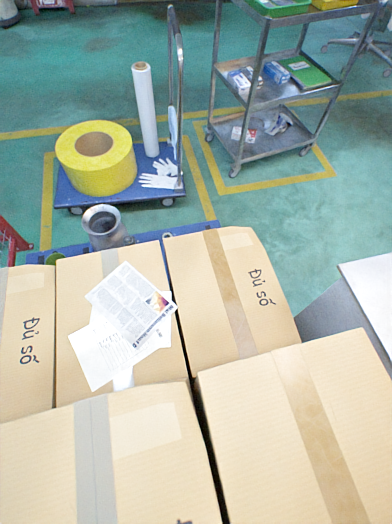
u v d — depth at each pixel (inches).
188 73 96.09
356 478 14.20
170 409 15.39
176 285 29.28
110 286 28.77
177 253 31.27
